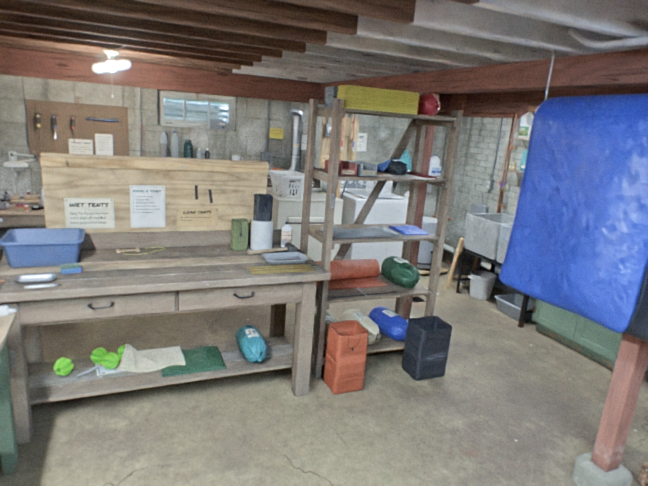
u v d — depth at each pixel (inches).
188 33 105.63
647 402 124.93
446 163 124.95
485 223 181.09
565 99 83.32
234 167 118.62
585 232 75.13
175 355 113.79
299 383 114.33
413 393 120.60
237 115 196.00
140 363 110.15
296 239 182.23
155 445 94.80
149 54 147.35
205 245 121.40
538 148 86.30
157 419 102.78
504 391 124.88
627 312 71.30
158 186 113.36
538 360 143.80
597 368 141.63
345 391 118.16
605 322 73.97
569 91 172.53
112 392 100.25
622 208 70.08
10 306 85.25
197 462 91.08
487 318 173.54
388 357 138.41
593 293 73.87
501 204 200.56
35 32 120.54
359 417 108.99
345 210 199.38
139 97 179.02
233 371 110.90
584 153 77.22
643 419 117.01
